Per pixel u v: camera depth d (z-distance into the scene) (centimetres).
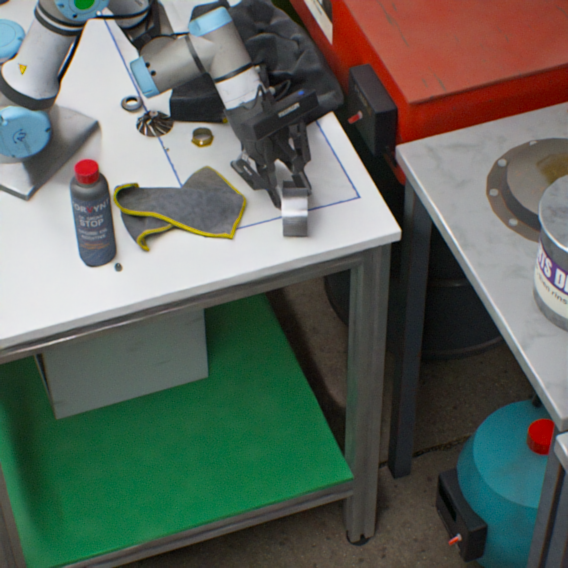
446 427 330.2
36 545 283.8
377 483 321.2
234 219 248.2
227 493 291.2
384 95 267.1
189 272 242.0
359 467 292.0
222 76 239.5
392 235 247.7
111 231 239.2
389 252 252.0
